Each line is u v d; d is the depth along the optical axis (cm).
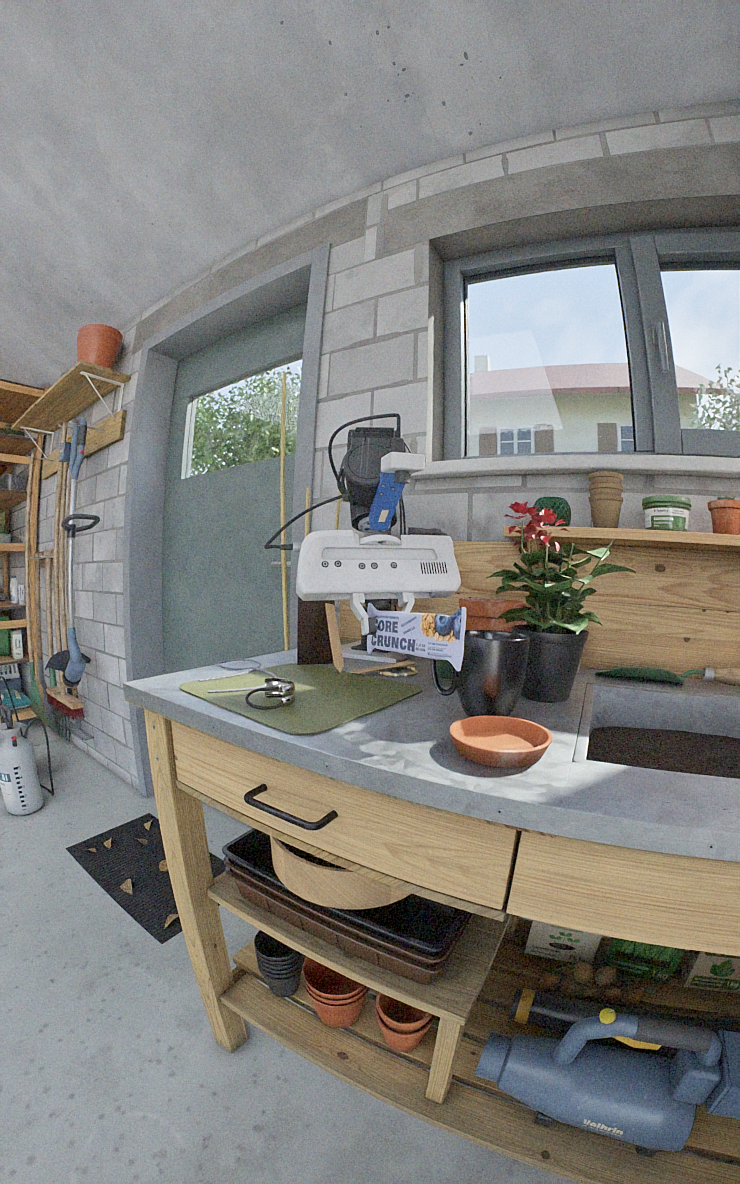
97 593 177.1
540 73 54.9
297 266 107.3
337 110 72.0
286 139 81.0
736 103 45.5
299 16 49.4
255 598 145.5
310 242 105.6
